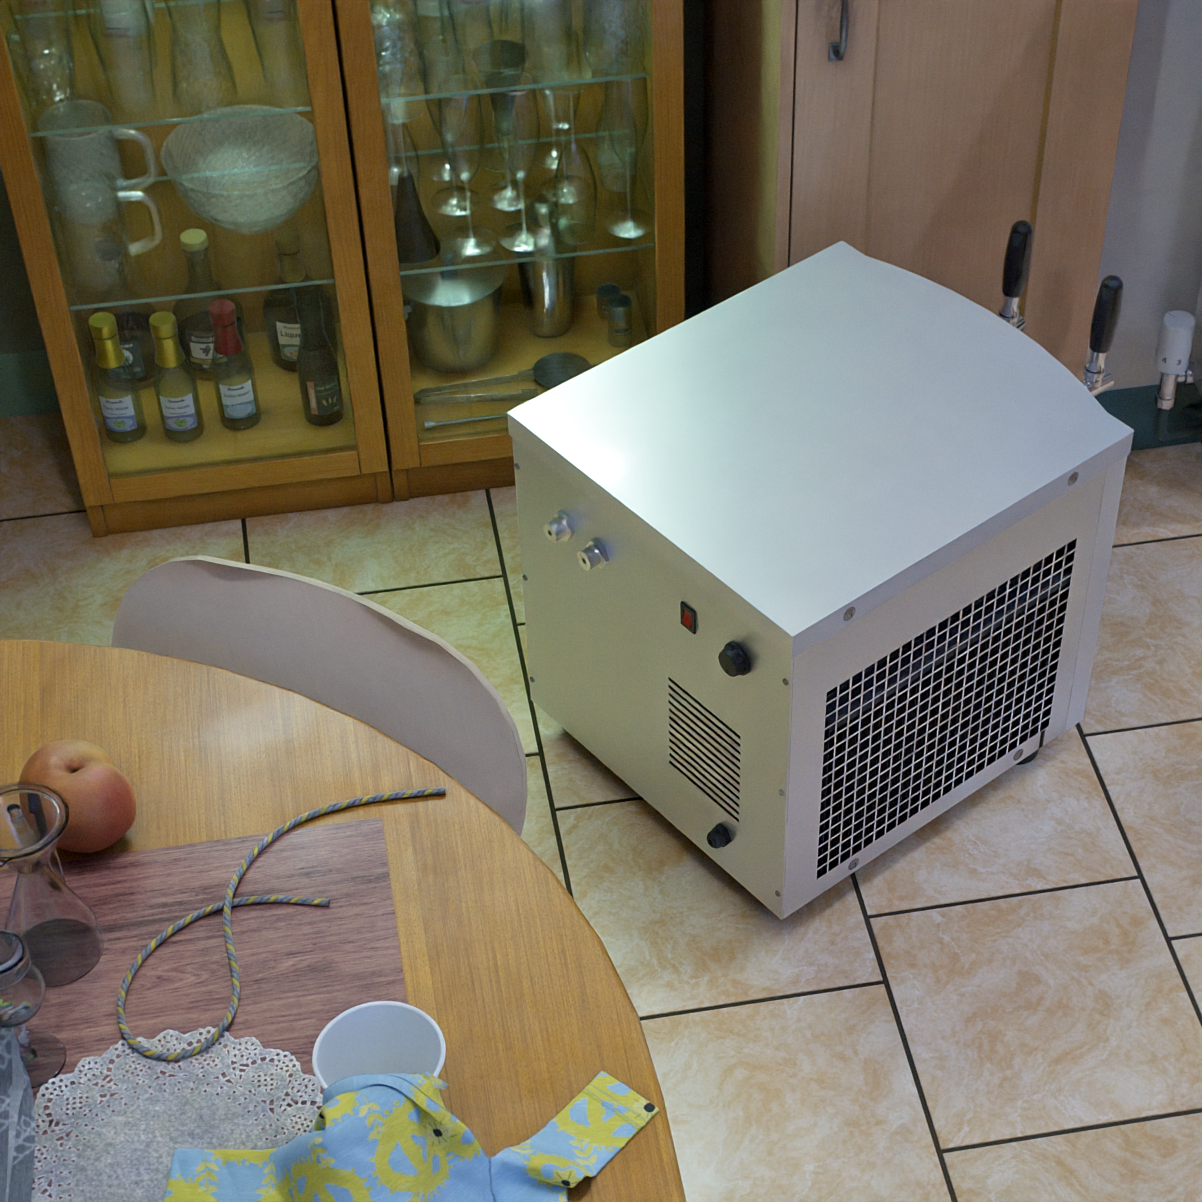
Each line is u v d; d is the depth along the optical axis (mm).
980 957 2770
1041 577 2687
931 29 2771
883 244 2970
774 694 2507
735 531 2525
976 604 2696
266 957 1822
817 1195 2553
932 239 2978
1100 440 2623
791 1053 2678
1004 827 2905
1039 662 2798
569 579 2744
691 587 2534
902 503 2554
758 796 2642
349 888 1868
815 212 2909
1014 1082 2651
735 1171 2573
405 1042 1710
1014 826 2906
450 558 3236
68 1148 1706
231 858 1889
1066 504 2632
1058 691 2871
